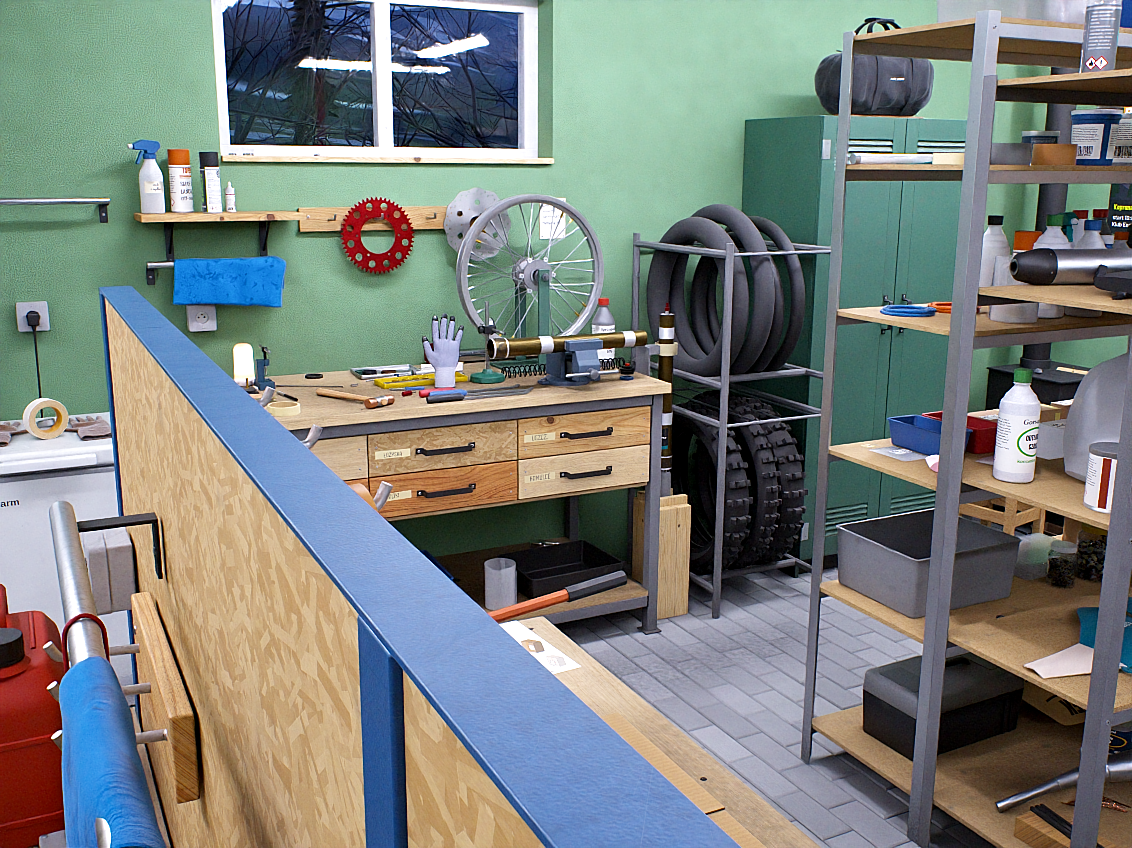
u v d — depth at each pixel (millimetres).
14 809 1223
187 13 3469
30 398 3491
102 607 1335
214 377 831
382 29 3876
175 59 3480
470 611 397
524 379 3784
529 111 4182
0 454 3001
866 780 2986
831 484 4412
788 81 4520
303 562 497
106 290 1399
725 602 4203
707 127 4393
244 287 3617
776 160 4304
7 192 3347
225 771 802
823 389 2856
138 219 3411
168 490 962
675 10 4226
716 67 4357
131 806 525
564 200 4176
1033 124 5177
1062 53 2904
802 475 4101
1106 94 2445
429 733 353
